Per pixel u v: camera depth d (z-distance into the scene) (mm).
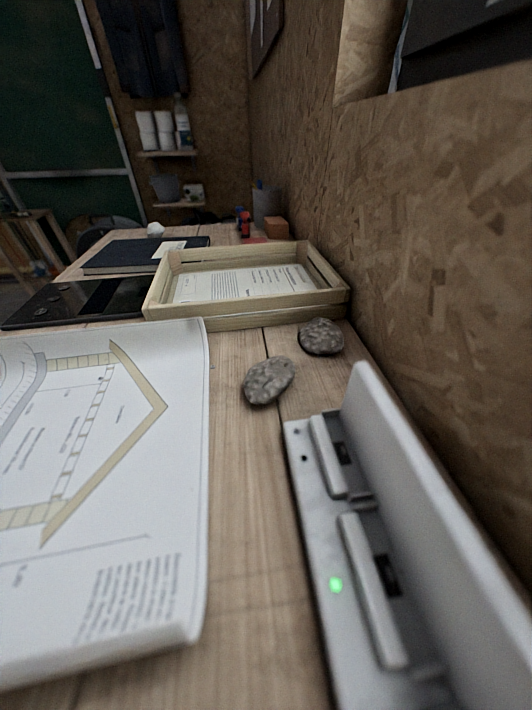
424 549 147
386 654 140
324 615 162
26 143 1611
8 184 1696
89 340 356
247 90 1647
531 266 166
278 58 784
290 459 242
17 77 1440
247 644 166
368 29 384
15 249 2174
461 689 129
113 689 154
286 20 658
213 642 167
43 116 1547
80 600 183
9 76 1434
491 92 180
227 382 341
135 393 329
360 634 154
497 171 181
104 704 150
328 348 364
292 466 235
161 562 198
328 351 365
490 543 205
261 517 221
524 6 222
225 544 207
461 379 230
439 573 136
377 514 203
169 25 1358
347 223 427
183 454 266
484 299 200
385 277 333
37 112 1534
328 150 475
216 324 416
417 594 159
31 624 173
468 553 119
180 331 372
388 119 294
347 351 386
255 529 215
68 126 1590
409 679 142
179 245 701
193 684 155
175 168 1871
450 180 220
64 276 608
